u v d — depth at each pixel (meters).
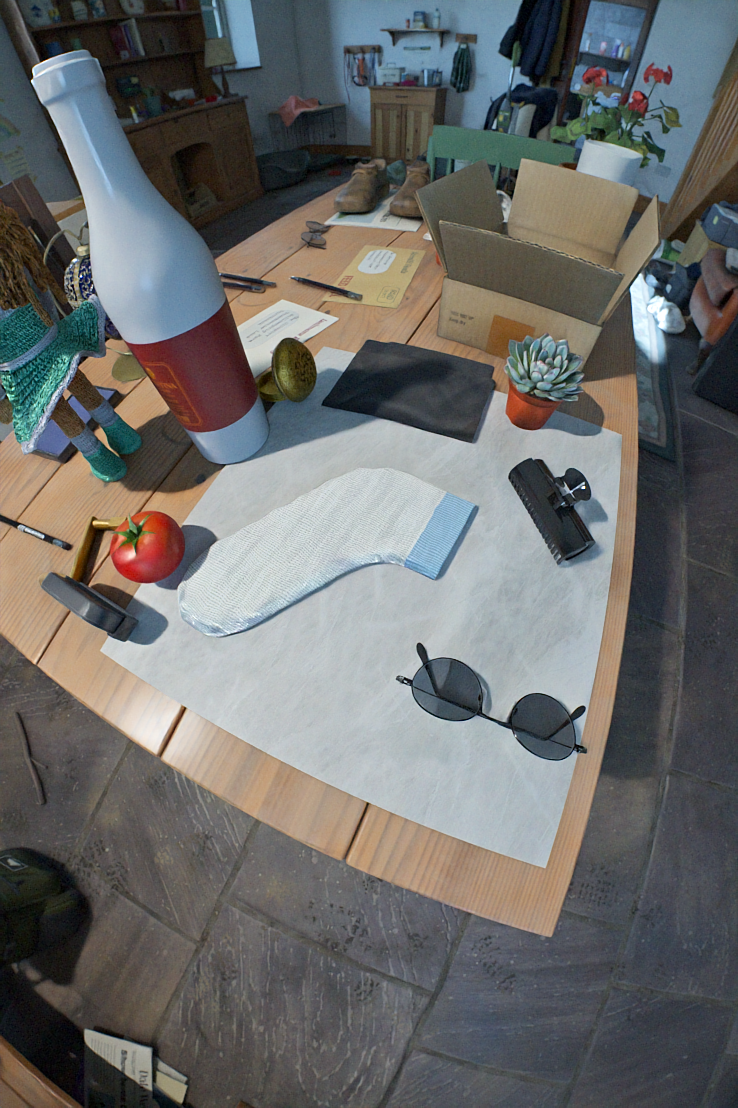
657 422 1.388
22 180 0.397
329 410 0.358
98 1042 0.486
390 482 0.307
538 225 0.430
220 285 0.215
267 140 2.996
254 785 0.213
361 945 0.664
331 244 0.562
